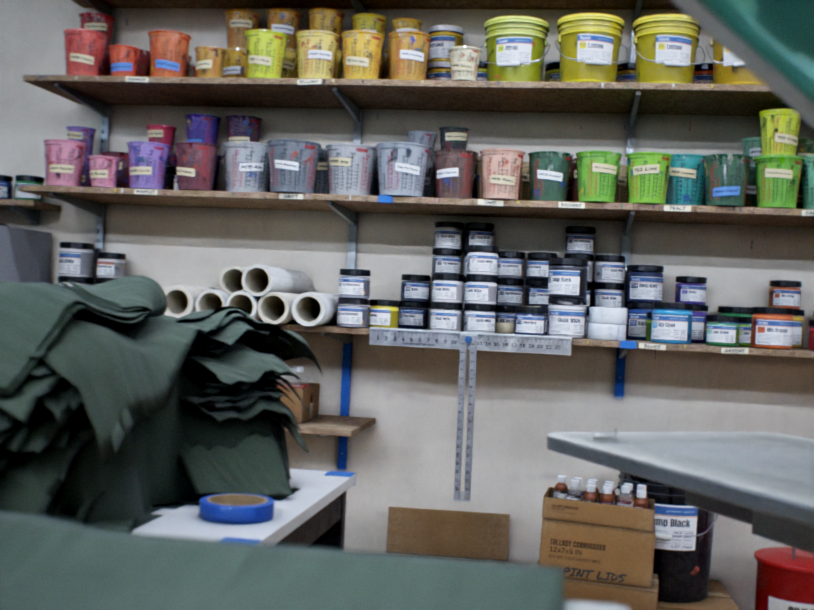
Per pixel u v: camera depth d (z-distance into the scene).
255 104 3.587
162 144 3.325
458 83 3.144
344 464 3.582
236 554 0.622
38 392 1.205
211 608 0.549
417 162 3.166
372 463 3.583
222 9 3.678
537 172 3.132
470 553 3.448
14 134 3.798
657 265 3.439
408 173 3.157
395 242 3.576
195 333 1.571
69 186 3.338
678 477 1.138
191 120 3.533
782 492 1.025
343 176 3.234
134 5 3.678
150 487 1.514
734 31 0.642
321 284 3.616
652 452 1.281
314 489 1.709
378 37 3.215
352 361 3.597
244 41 3.521
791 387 3.371
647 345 3.051
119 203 3.678
